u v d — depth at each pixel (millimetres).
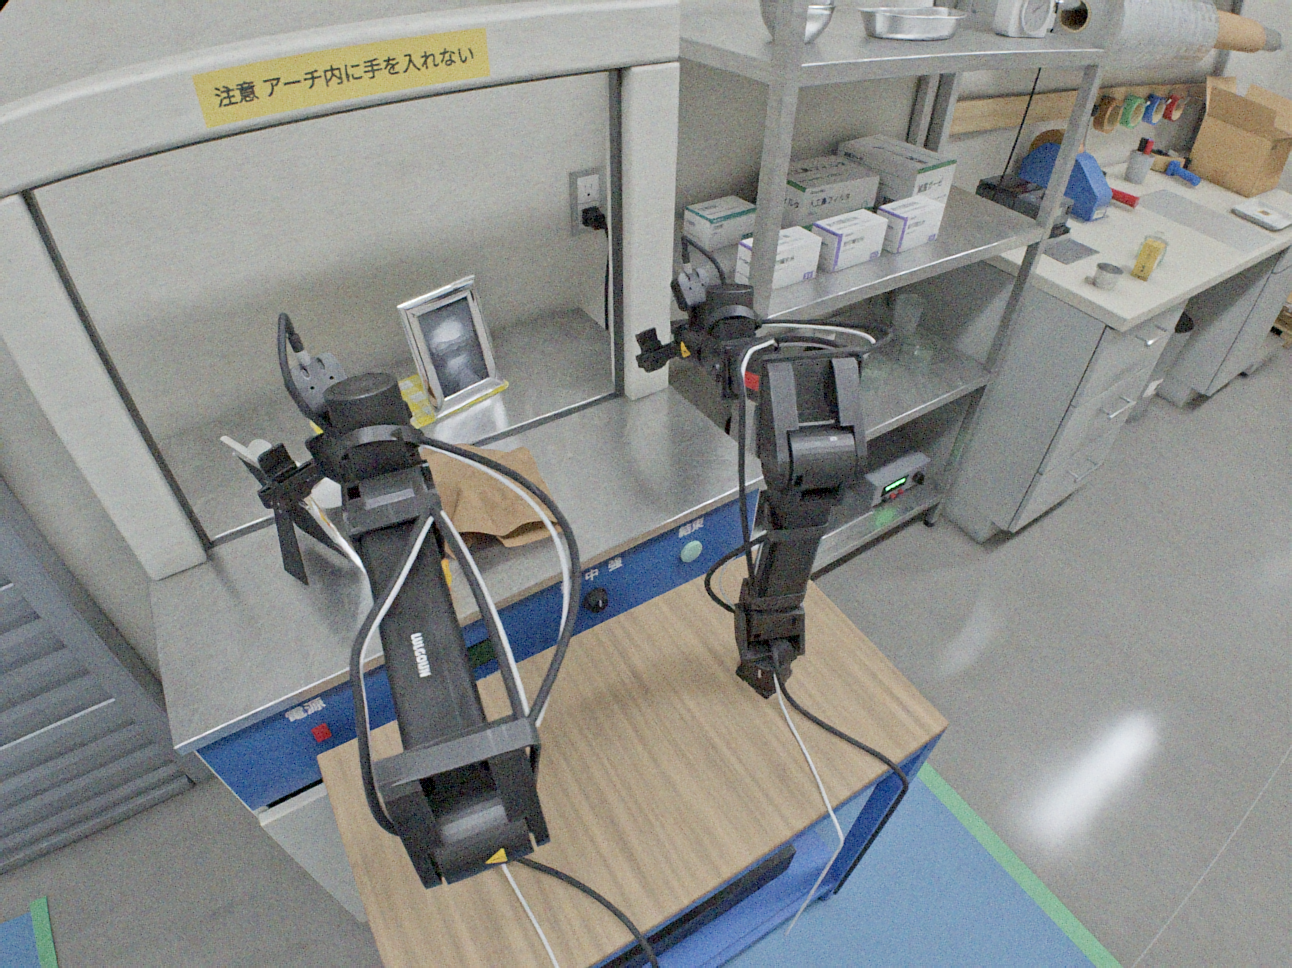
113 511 778
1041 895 1327
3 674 1075
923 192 1418
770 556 730
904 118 1607
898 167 1395
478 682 888
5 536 936
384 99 694
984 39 1129
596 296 1429
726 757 822
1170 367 2569
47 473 1012
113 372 713
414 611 466
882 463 1947
